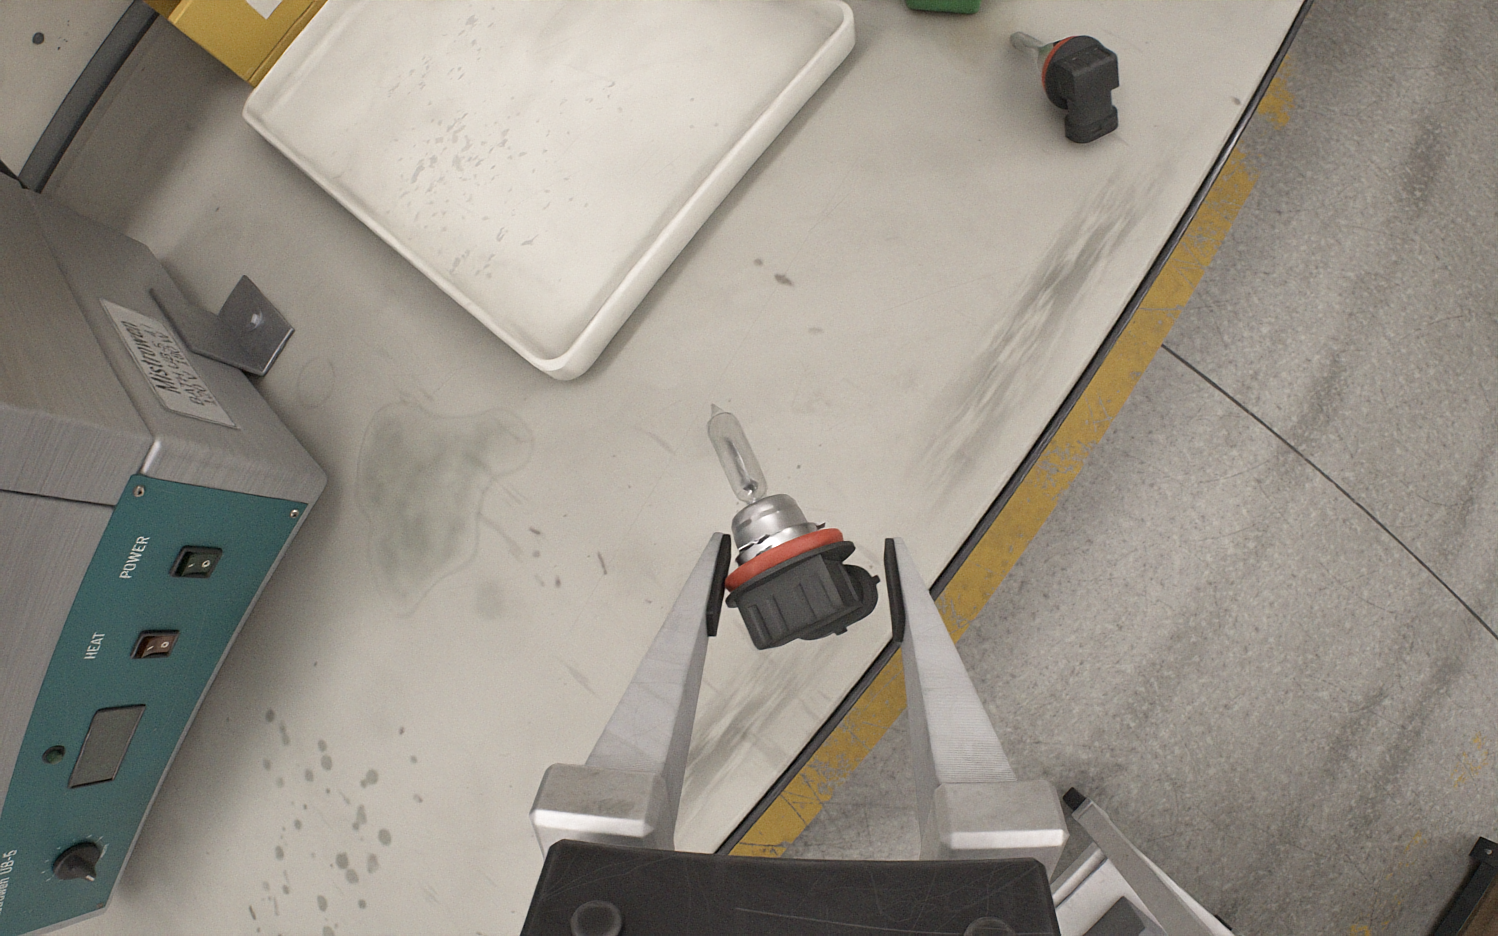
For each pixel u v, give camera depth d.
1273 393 1.063
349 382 0.315
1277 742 0.980
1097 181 0.268
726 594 0.270
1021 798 0.096
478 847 0.272
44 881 0.231
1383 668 0.959
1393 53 1.090
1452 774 0.897
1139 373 1.111
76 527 0.185
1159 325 1.115
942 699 0.121
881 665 0.258
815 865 0.083
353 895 0.278
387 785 0.283
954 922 0.074
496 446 0.296
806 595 0.154
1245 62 0.264
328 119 0.342
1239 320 1.090
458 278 0.306
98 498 0.189
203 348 0.286
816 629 0.179
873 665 0.259
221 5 0.311
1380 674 0.959
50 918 0.243
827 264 0.282
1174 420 1.090
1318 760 0.960
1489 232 1.008
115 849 0.273
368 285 0.321
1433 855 0.880
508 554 0.288
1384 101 1.084
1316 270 1.074
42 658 0.192
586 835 0.095
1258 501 1.045
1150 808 1.006
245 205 0.350
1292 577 1.016
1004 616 1.096
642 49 0.310
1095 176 0.269
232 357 0.306
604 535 0.282
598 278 0.294
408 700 0.286
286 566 0.308
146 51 0.409
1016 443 0.260
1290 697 0.988
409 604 0.293
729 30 0.303
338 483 0.308
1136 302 0.260
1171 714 1.023
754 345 0.282
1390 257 1.048
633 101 0.306
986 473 0.260
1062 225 0.268
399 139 0.328
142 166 0.381
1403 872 0.888
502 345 0.302
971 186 0.277
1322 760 0.959
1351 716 0.959
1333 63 1.114
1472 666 0.919
